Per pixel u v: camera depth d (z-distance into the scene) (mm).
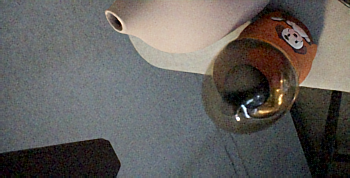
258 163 875
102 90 477
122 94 509
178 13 143
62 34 439
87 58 467
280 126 1087
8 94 359
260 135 929
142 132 528
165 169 554
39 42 407
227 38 315
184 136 622
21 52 383
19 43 384
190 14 145
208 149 682
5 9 378
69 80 432
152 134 547
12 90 364
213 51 336
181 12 143
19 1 396
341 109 1153
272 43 184
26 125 369
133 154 500
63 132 407
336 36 239
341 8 228
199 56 354
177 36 152
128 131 502
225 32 180
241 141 819
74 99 432
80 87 445
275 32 211
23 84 377
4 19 375
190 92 674
